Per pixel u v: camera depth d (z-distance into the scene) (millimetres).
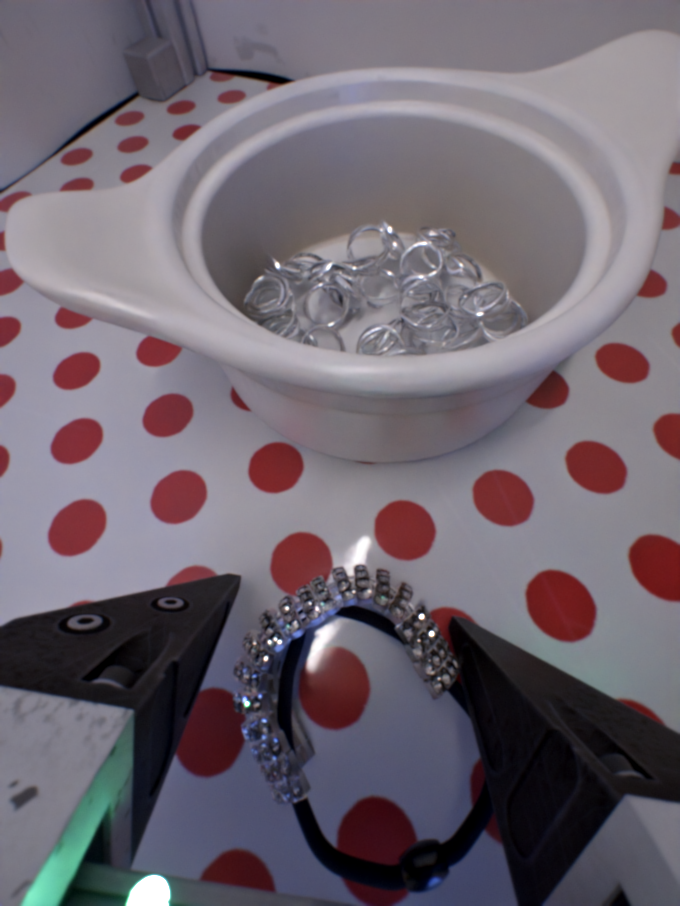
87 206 104
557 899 57
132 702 50
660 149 111
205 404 165
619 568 127
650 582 125
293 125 148
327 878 98
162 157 254
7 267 212
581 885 53
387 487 144
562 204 131
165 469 152
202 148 131
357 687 116
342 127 154
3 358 182
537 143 135
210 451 154
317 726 112
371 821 102
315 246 195
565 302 101
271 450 153
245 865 100
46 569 136
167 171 122
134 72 278
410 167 167
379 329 139
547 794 64
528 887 63
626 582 125
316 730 112
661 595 123
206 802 106
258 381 107
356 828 102
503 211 158
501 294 143
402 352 136
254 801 105
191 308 93
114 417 164
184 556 136
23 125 242
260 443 155
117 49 275
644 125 116
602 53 126
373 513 140
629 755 61
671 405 154
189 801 106
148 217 111
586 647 118
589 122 123
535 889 61
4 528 144
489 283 154
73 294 86
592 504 137
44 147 257
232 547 137
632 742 65
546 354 85
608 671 115
